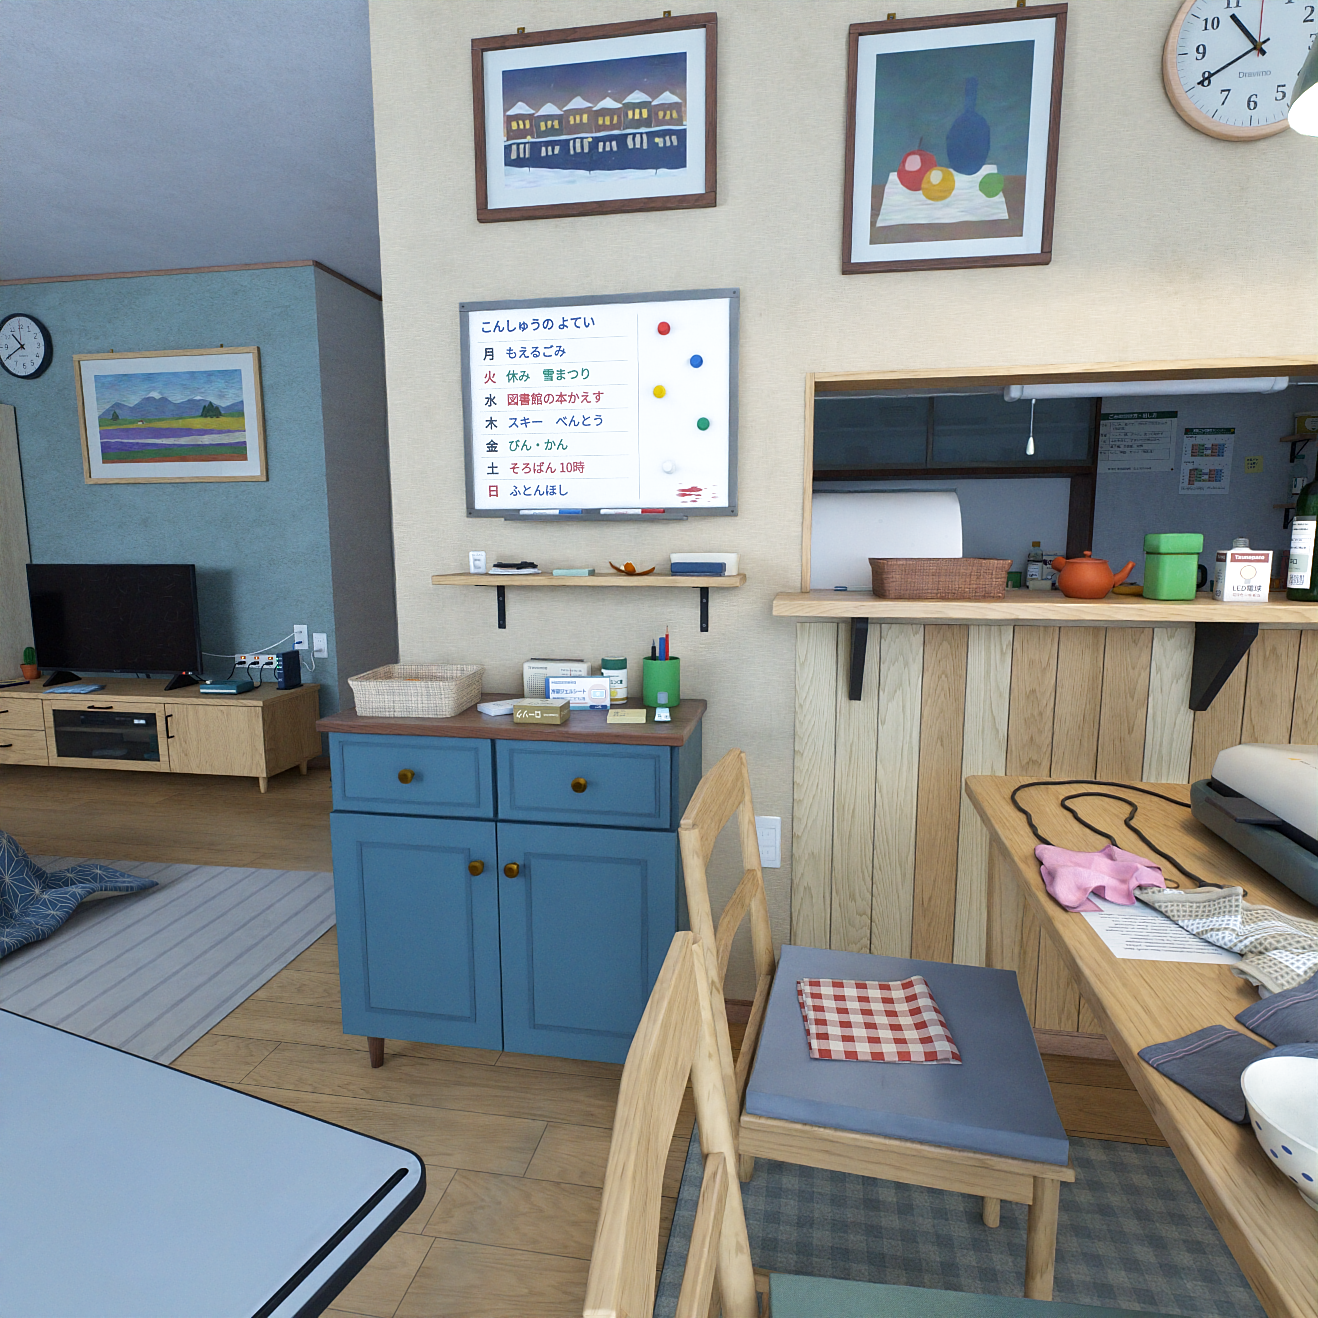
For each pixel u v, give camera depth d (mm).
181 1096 612
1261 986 785
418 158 1858
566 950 1666
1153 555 1593
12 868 2452
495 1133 1635
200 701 3736
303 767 4107
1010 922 1457
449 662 2011
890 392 2137
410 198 1874
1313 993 749
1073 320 1676
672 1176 1524
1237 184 1595
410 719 1693
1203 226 1615
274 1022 2012
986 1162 992
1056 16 1597
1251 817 1043
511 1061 1860
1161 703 1741
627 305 1812
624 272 1815
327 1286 457
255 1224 498
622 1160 477
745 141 1736
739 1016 2000
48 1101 607
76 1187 526
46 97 2441
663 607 1902
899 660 1821
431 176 1859
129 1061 653
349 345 4188
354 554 4276
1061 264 1666
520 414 1885
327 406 4013
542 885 1656
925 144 1669
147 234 3542
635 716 1659
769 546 1842
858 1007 1242
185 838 3247
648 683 1810
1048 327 1686
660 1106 591
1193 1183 590
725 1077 1065
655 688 1803
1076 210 1648
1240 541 1574
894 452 4097
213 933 2458
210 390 4044
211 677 4274
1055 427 3748
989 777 1505
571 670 1866
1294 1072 590
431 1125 1658
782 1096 1055
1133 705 1751
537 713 1649
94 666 4073
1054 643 1761
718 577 1702
